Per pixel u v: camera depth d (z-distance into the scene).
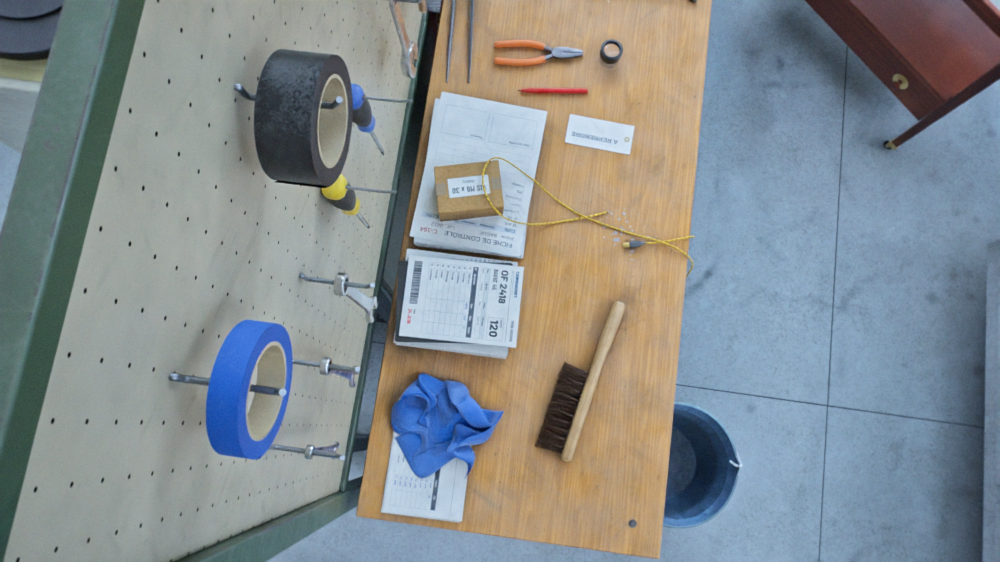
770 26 2.519
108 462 0.506
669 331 1.446
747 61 2.493
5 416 0.380
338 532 2.181
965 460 2.261
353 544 2.176
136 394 0.533
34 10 0.902
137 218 0.499
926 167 2.436
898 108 2.473
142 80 0.481
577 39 1.558
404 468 1.381
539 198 1.491
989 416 2.124
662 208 1.493
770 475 2.240
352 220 1.156
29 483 0.421
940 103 2.122
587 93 1.536
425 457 1.377
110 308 0.481
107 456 0.504
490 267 1.397
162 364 0.568
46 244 0.397
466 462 1.356
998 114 2.477
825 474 2.244
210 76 0.581
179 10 0.517
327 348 1.109
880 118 2.465
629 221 1.486
